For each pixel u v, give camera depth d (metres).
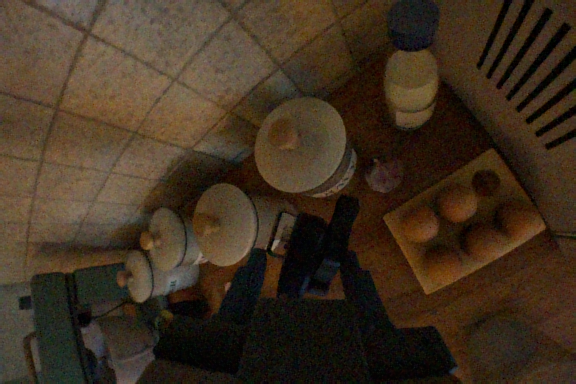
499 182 0.197
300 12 0.214
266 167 0.247
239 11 0.189
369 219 0.318
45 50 0.131
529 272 0.200
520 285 0.204
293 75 0.304
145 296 0.373
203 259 0.385
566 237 0.160
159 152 0.328
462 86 0.226
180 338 0.071
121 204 0.402
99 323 0.404
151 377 0.054
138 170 0.341
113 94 0.206
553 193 0.157
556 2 0.069
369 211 0.319
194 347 0.068
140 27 0.161
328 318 0.057
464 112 0.257
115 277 0.481
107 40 0.156
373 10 0.238
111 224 0.450
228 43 0.219
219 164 0.439
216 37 0.206
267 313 0.059
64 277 0.377
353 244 0.327
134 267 0.388
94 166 0.282
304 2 0.203
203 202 0.295
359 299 0.106
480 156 0.208
